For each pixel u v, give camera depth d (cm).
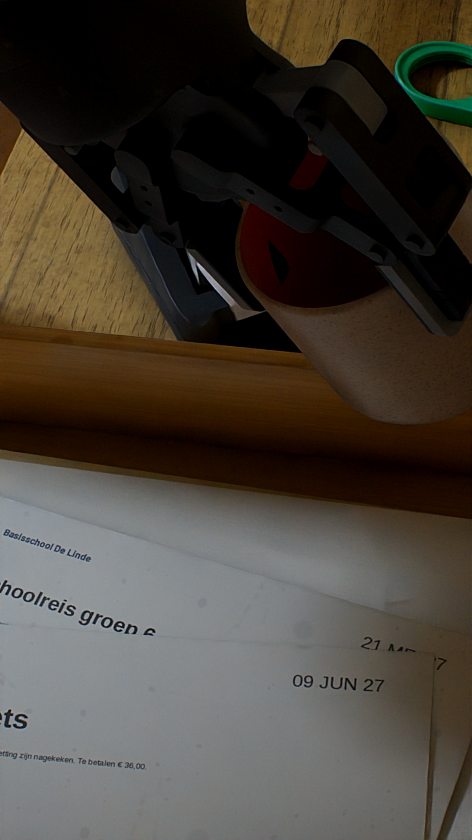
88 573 52.8
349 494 56.0
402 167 35.8
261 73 36.7
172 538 53.9
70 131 36.3
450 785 46.6
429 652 49.6
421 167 37.6
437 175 37.4
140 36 34.2
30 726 49.1
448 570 52.0
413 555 52.6
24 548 53.7
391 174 35.6
